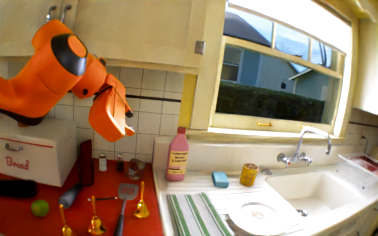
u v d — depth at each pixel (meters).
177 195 0.785
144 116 0.986
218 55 0.971
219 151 1.035
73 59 0.280
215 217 0.656
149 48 0.622
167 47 0.632
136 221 0.599
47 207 0.499
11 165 0.591
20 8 0.485
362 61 1.170
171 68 0.670
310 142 1.242
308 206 1.036
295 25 1.051
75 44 0.301
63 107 0.893
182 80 0.981
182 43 0.645
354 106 1.280
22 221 0.426
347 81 1.237
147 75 0.943
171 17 0.617
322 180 1.122
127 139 0.996
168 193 0.807
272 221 0.650
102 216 0.585
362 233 0.888
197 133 1.028
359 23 1.133
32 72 0.257
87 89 0.391
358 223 0.770
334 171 1.147
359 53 1.194
